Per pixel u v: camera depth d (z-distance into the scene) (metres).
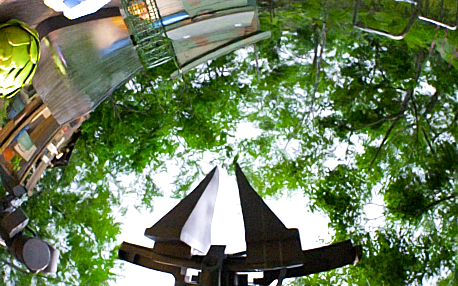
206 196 0.111
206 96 17.812
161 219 0.084
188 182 25.200
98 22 0.215
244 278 0.074
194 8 0.708
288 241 0.065
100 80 0.250
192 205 0.095
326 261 0.067
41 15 0.082
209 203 0.116
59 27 0.129
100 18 0.217
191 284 0.055
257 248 0.066
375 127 8.876
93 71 0.229
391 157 12.185
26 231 5.347
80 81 0.201
